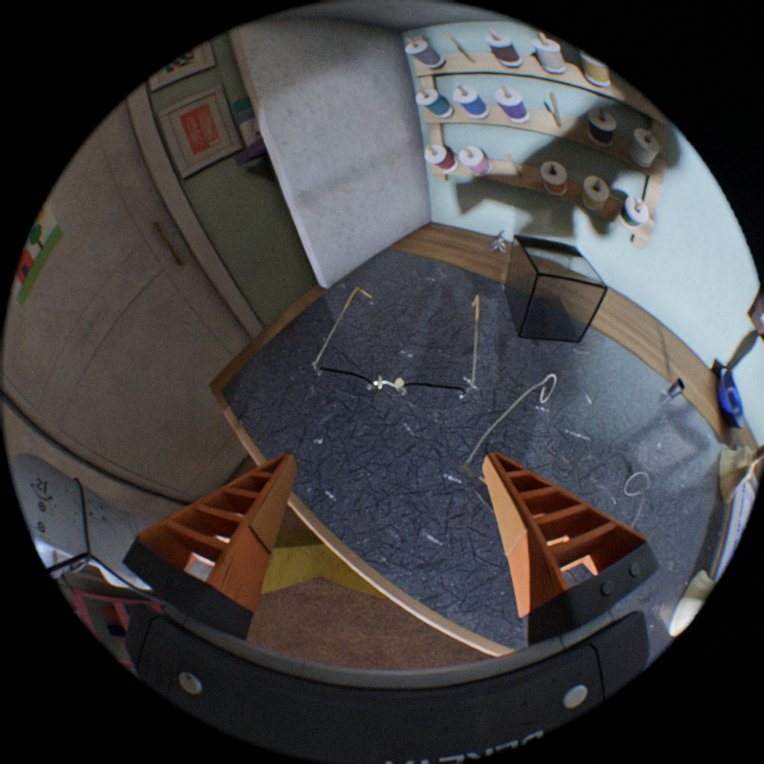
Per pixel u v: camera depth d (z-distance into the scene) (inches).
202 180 14.37
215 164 14.15
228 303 26.00
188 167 11.70
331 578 29.92
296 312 11.59
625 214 4.89
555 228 10.00
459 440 6.85
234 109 9.00
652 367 6.45
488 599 4.18
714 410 3.75
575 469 5.55
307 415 8.15
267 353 10.25
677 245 3.96
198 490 35.58
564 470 5.64
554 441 6.19
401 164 10.54
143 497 23.18
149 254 15.31
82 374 12.09
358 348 9.41
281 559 12.65
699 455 3.46
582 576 3.67
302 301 12.04
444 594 4.53
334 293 11.80
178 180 12.05
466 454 6.59
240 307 27.69
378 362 8.88
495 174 9.17
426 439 7.05
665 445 4.63
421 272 11.65
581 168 5.85
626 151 2.69
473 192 11.77
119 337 16.15
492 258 11.80
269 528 2.67
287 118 4.87
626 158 3.02
